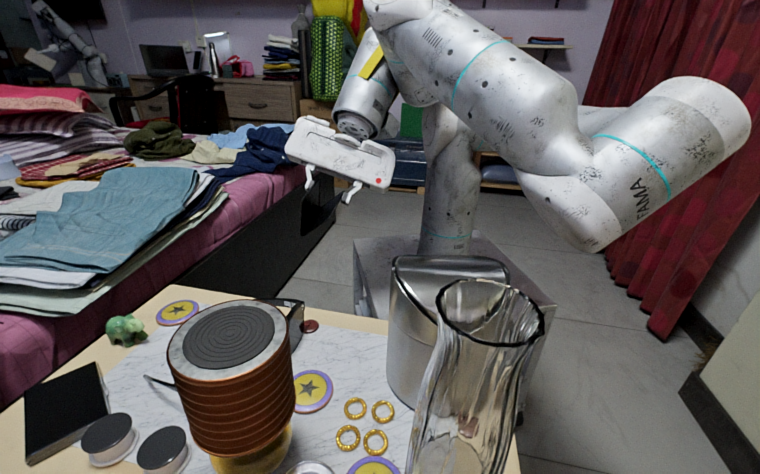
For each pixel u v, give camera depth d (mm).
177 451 301
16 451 321
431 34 433
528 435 920
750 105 995
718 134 303
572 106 359
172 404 367
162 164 1388
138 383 390
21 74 3480
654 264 1377
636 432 936
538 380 1082
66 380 376
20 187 1107
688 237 1200
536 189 363
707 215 1090
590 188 326
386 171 600
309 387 383
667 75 1423
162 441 308
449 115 641
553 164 350
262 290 1286
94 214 718
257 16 2741
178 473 305
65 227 688
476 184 721
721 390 916
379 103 605
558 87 350
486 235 1996
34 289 609
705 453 890
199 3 2790
